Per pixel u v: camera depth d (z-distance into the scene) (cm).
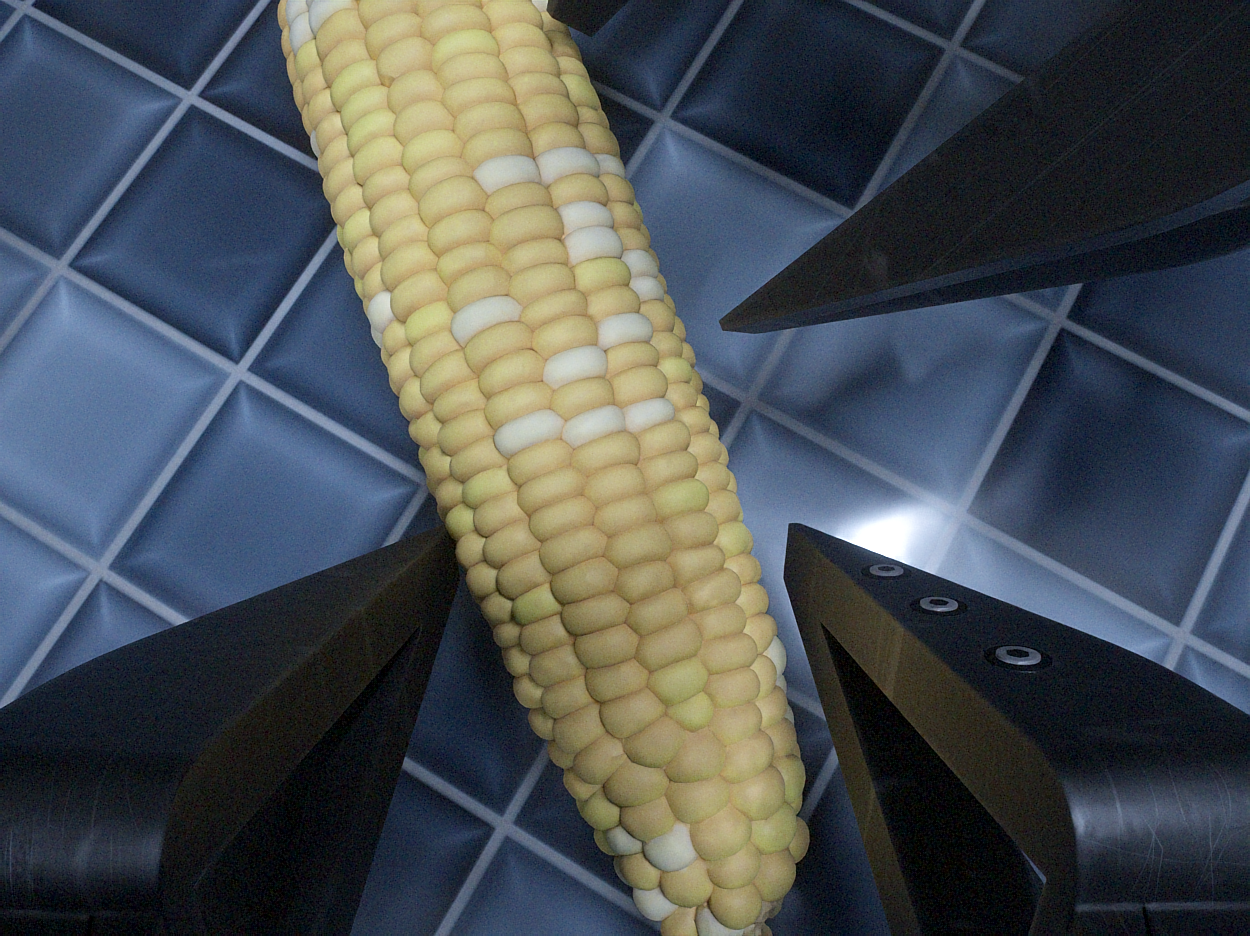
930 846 10.6
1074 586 16.5
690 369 14.2
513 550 12.9
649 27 19.2
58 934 6.7
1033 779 7.5
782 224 18.2
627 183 14.8
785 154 18.5
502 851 15.7
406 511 17.0
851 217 11.0
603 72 19.0
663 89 18.9
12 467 17.3
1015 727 7.7
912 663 9.8
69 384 17.7
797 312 12.0
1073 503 16.9
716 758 12.4
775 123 18.7
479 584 13.4
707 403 14.7
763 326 13.1
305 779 11.2
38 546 17.0
